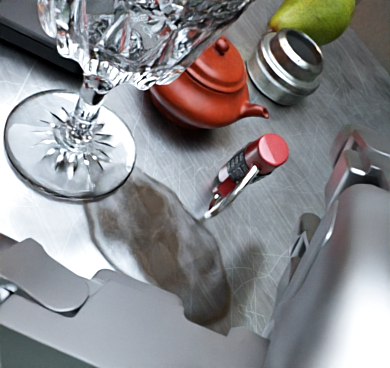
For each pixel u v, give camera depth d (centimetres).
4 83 20.8
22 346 7.1
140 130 23.9
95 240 18.7
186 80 22.5
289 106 33.8
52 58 22.4
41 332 7.0
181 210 22.3
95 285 8.7
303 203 28.1
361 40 50.9
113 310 7.8
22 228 17.4
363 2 50.7
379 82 46.7
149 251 19.8
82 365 6.7
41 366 7.2
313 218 19.8
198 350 7.4
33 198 18.4
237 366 7.3
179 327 7.8
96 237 19.0
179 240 21.1
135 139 23.3
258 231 24.5
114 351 7.0
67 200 19.2
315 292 7.0
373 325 6.0
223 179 23.8
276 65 30.6
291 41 33.2
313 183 29.9
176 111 23.0
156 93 23.1
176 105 22.7
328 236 8.3
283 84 30.7
